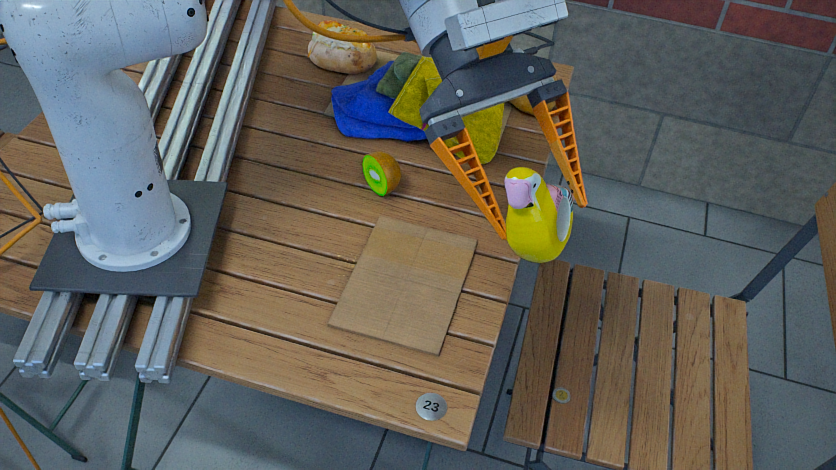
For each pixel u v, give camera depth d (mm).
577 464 1539
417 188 999
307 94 1130
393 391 785
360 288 872
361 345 823
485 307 867
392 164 955
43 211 843
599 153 2099
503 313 863
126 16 657
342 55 1131
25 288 855
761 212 2066
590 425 1081
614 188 2124
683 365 1159
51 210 844
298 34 1242
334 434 1560
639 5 1782
